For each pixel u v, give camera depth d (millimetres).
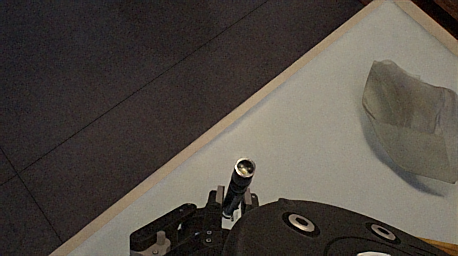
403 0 488
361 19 472
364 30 465
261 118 410
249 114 411
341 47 453
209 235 163
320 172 391
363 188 388
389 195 387
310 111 418
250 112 412
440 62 455
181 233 209
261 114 412
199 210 216
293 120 412
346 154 401
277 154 396
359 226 56
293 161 394
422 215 381
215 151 392
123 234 355
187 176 380
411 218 379
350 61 446
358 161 399
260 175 386
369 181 391
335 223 53
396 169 398
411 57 455
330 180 389
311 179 388
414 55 456
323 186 386
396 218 378
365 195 385
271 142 400
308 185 385
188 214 201
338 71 440
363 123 416
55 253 345
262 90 424
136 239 166
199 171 383
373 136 411
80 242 350
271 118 411
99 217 360
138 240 165
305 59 443
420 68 449
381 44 459
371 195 386
